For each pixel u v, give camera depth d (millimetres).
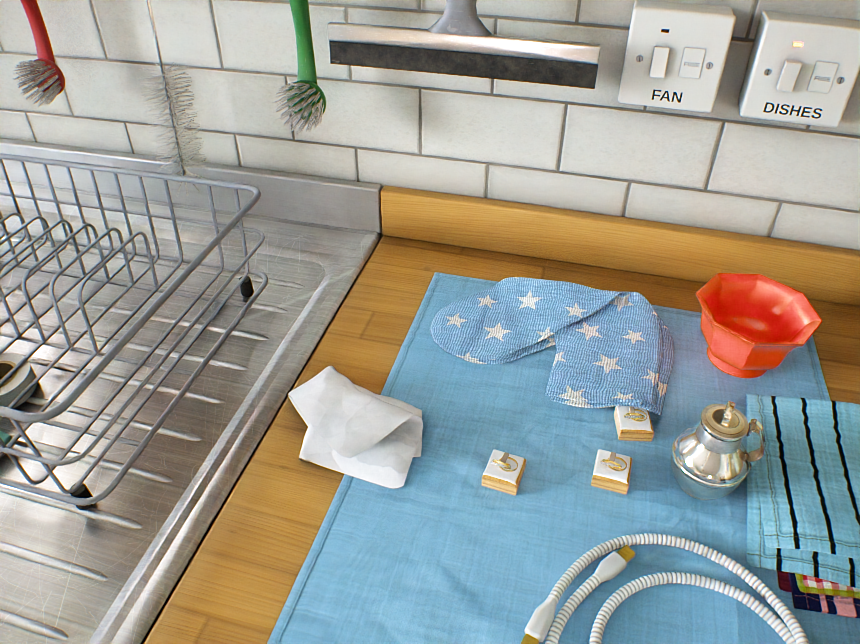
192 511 507
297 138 776
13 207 862
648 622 439
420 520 501
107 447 530
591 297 688
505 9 631
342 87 722
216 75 751
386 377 620
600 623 431
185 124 803
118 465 545
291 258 782
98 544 491
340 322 681
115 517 506
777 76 571
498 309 687
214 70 748
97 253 787
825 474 518
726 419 471
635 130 670
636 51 589
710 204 698
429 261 766
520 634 432
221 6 699
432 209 766
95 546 490
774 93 580
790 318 612
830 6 559
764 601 450
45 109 842
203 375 631
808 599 447
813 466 524
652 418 580
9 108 856
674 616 442
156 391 614
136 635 431
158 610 447
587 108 669
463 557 477
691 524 497
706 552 472
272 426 574
